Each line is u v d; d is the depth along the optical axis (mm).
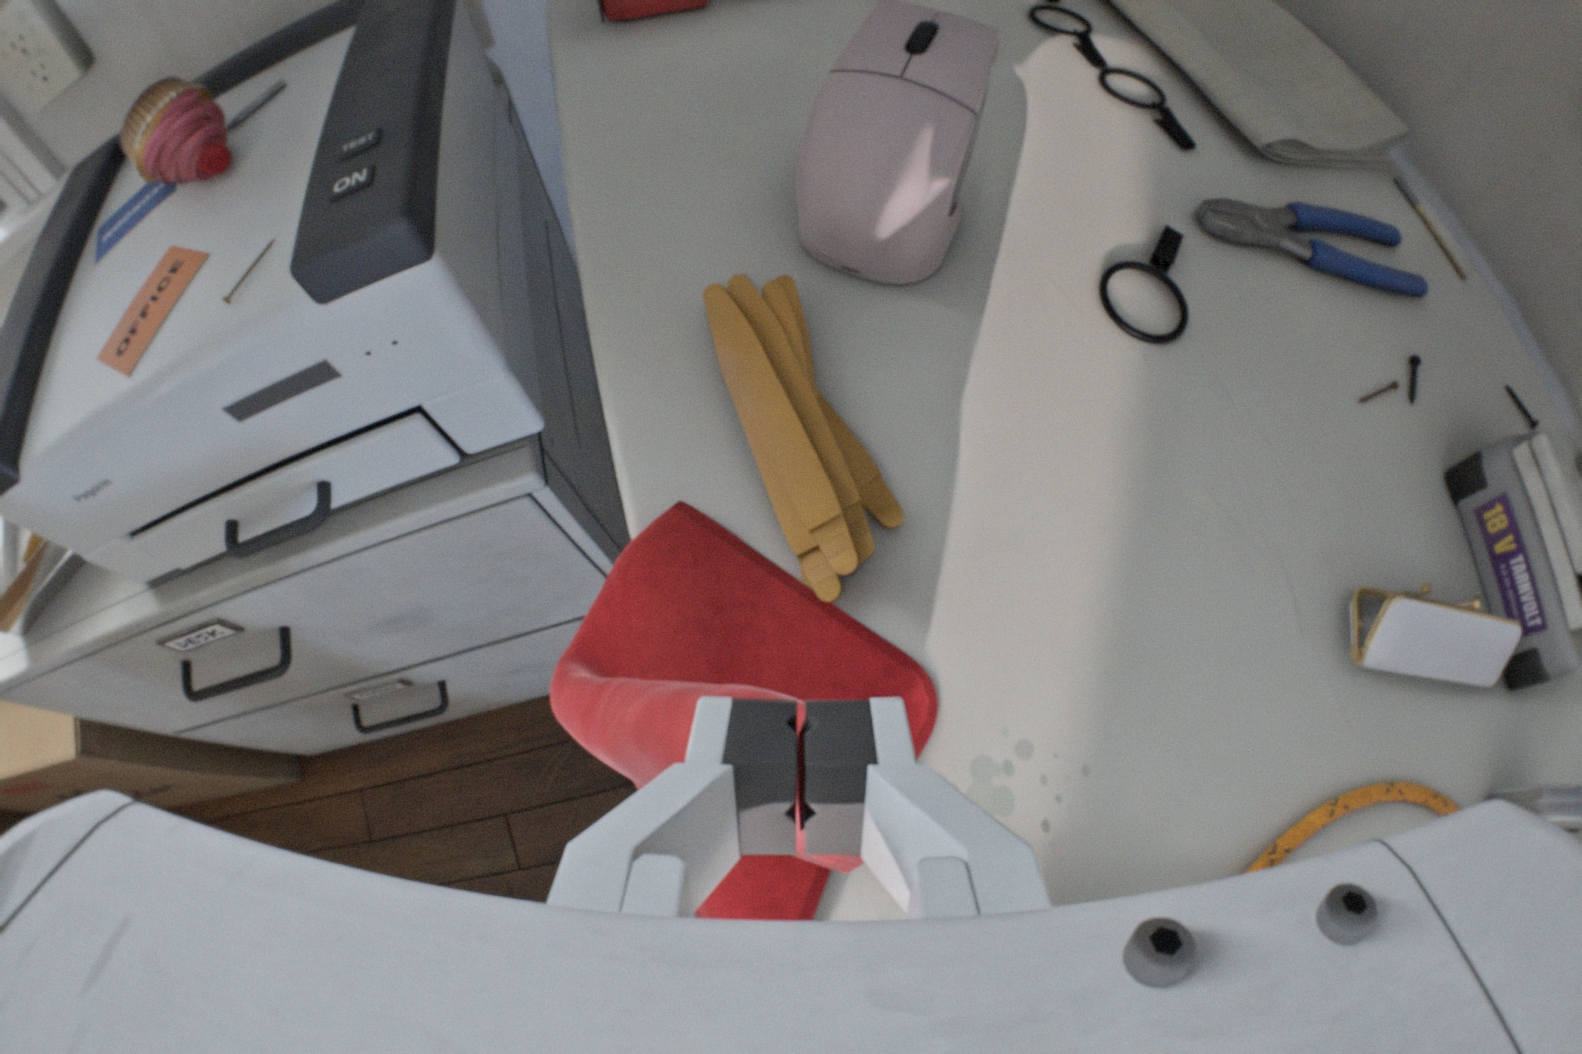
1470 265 318
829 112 231
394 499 378
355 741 887
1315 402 270
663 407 263
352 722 774
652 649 230
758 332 256
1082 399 266
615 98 332
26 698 364
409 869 848
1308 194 323
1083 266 291
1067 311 281
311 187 229
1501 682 222
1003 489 252
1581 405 276
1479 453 233
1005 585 240
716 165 310
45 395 222
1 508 214
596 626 239
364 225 218
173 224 258
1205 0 390
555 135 629
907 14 230
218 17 334
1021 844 69
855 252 262
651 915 55
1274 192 321
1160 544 245
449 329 283
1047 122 328
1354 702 222
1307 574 241
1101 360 273
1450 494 254
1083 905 54
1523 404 279
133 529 299
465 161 311
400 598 474
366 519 374
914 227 244
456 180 290
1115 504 250
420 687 714
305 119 280
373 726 690
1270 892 50
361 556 394
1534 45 202
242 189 262
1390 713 220
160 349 227
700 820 80
